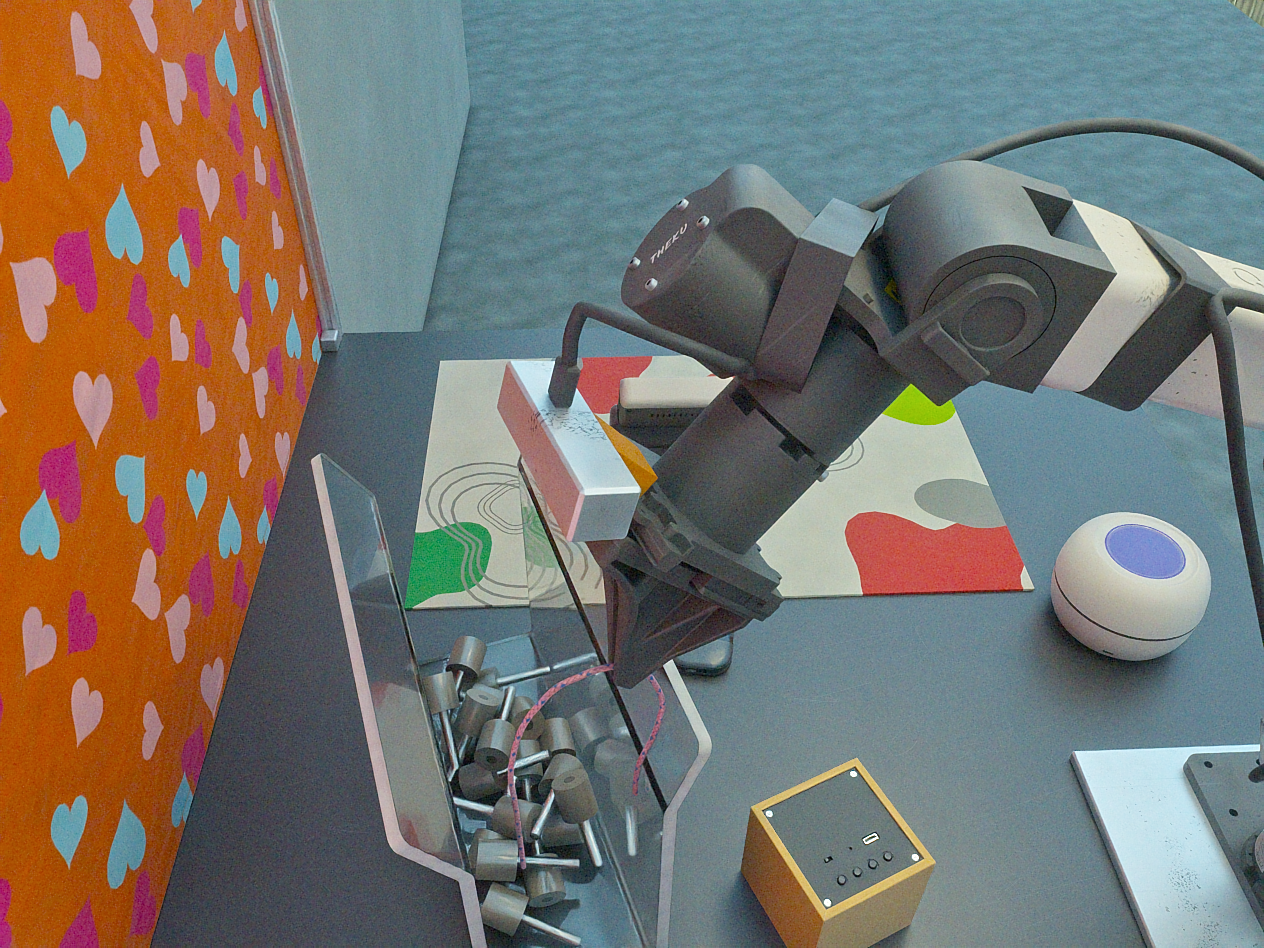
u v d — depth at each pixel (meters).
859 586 0.951
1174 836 0.763
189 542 0.800
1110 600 0.849
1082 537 0.885
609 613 0.502
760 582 0.462
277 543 0.990
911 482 1.054
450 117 3.346
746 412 0.444
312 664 0.886
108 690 0.659
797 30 4.475
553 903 0.723
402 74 2.539
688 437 0.455
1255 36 4.455
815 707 0.857
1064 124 0.458
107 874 0.652
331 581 0.955
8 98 0.561
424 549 0.982
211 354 0.857
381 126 2.289
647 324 0.390
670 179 3.453
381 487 1.048
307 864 0.754
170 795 0.751
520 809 0.725
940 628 0.919
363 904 0.733
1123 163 3.560
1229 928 0.713
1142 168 3.533
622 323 0.390
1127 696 0.867
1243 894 0.731
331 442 1.099
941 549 0.985
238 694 0.863
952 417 1.131
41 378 0.588
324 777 0.806
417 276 2.714
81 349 0.636
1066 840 0.771
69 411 0.619
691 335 0.408
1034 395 1.166
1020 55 4.279
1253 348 0.409
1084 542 0.879
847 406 0.428
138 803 0.698
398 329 2.454
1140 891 0.732
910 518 1.016
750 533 0.452
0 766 0.537
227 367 0.895
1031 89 4.022
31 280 0.580
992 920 0.727
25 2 0.581
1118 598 0.845
